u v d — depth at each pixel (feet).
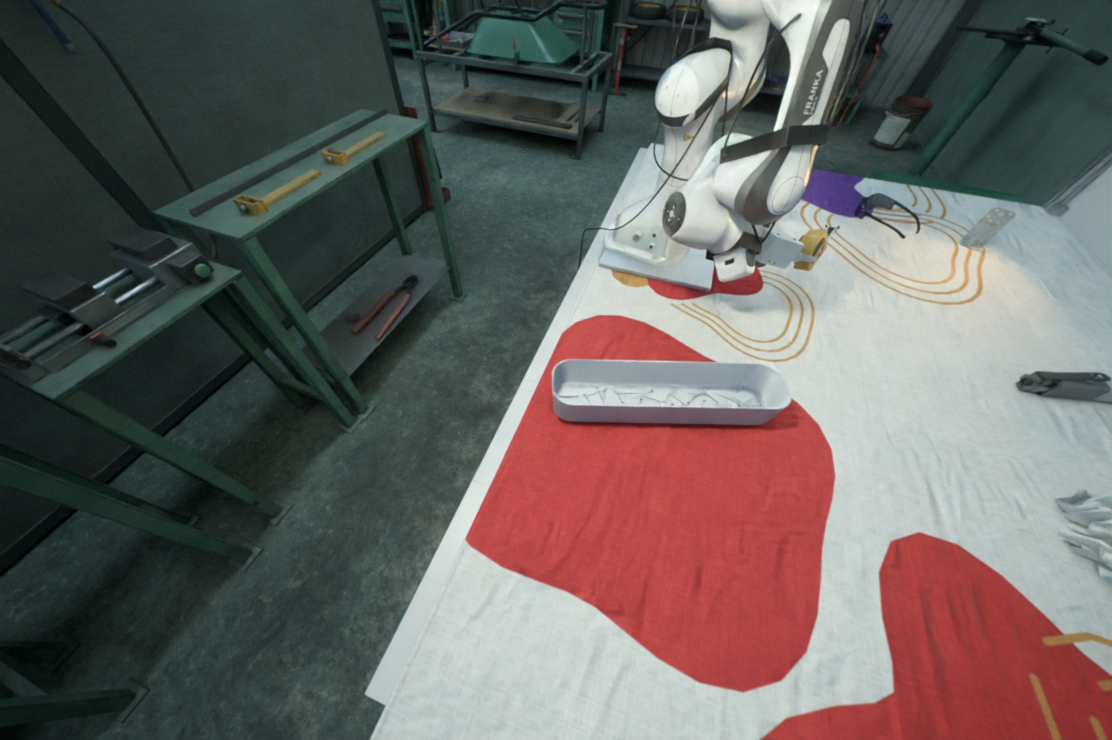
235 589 4.040
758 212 1.793
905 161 11.033
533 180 9.826
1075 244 3.412
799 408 2.253
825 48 1.434
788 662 1.505
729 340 2.585
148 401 4.814
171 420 5.127
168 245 2.941
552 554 1.730
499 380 5.825
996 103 9.183
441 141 11.194
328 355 4.403
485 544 1.750
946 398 2.322
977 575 1.715
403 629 1.553
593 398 2.252
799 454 2.068
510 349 6.220
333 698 3.519
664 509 1.868
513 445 2.064
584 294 2.846
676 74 2.070
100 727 3.366
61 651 3.639
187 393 5.215
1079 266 3.204
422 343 6.260
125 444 4.728
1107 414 2.275
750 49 2.105
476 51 9.770
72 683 3.544
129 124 3.891
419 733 1.356
